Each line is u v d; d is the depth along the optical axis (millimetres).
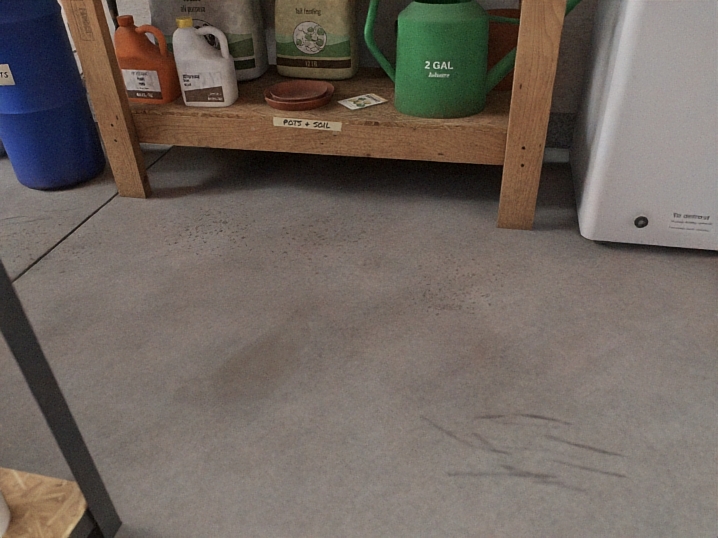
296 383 1120
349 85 1750
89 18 1480
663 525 860
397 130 1505
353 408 1064
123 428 1046
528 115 1371
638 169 1310
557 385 1092
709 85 1183
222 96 1620
